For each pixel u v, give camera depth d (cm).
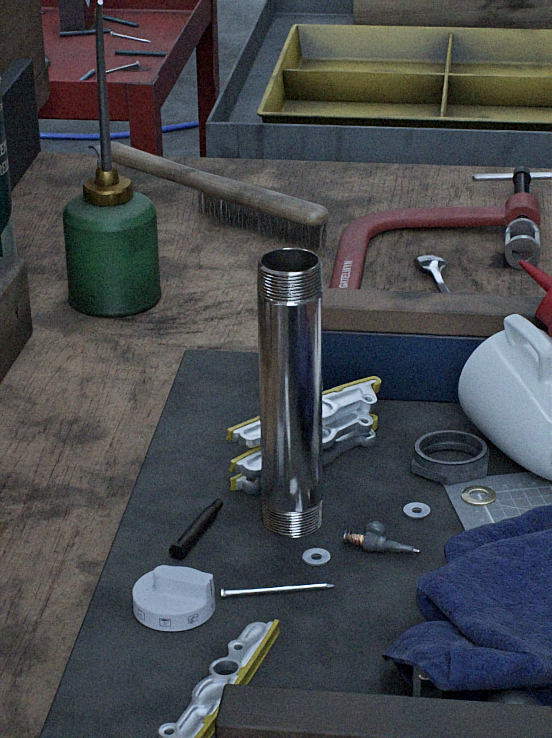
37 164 168.6
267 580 101.7
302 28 207.1
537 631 89.5
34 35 182.0
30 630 99.6
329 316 118.8
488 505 108.4
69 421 121.9
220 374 125.5
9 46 172.7
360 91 192.9
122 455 117.5
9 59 172.9
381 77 191.7
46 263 146.9
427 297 119.5
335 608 99.1
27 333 133.0
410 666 93.4
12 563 105.9
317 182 163.1
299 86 193.5
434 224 151.0
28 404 124.3
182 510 108.9
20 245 150.5
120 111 196.5
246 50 201.0
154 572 98.2
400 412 119.9
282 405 101.1
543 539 95.3
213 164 167.8
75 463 116.6
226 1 530.5
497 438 110.7
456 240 150.0
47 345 132.8
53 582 104.0
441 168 165.9
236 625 97.8
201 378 125.0
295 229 150.0
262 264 99.3
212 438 117.1
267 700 80.1
